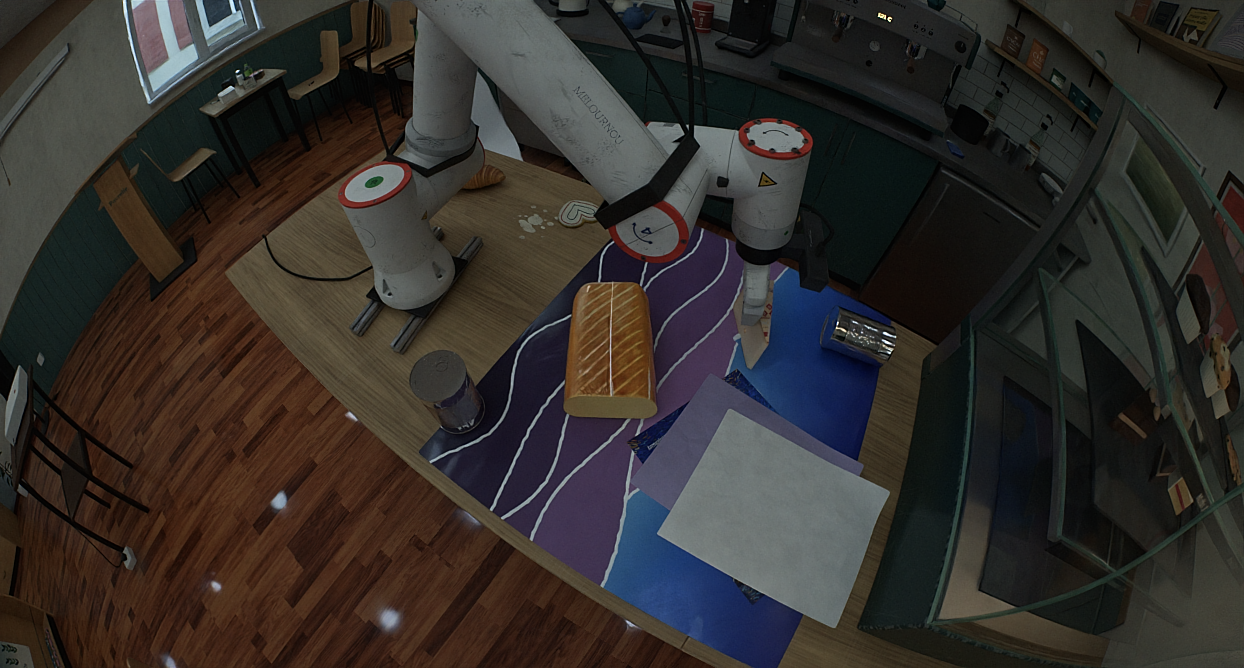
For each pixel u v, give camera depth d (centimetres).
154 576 98.3
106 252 182.4
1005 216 116.3
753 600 45.1
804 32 140.4
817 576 46.3
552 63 30.1
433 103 51.3
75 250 147.2
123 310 185.5
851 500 52.0
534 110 33.0
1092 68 69.5
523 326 69.0
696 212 38.9
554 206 87.3
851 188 157.2
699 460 56.1
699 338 68.1
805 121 148.6
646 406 56.9
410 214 56.9
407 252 60.4
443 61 45.7
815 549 48.4
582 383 56.5
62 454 63.3
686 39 32.4
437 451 56.1
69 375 148.3
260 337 175.6
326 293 72.9
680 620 44.0
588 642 112.2
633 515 51.9
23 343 92.6
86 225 152.5
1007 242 121.8
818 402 61.4
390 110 314.9
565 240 81.1
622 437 58.2
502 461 55.7
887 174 142.9
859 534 49.2
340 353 65.1
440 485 53.4
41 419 111.3
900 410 60.4
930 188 132.0
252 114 264.3
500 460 55.8
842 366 65.3
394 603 115.3
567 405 57.4
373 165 57.1
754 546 49.1
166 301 189.8
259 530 123.2
